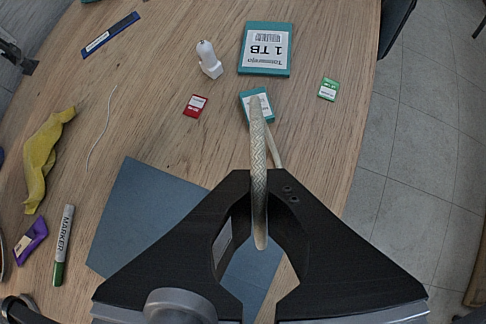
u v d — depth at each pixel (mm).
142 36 371
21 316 50
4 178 355
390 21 354
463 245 804
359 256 63
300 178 278
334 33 319
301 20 333
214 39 344
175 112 322
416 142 961
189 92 327
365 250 65
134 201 300
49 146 315
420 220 880
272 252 263
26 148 356
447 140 934
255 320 247
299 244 83
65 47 407
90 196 313
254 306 250
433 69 1028
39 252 306
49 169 326
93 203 309
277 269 258
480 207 823
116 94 347
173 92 331
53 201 322
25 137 366
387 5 330
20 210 330
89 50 382
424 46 1067
